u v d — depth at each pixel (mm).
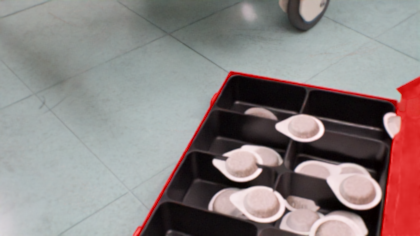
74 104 814
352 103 741
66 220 635
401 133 638
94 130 766
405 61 908
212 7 1065
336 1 1086
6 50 938
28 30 994
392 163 607
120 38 970
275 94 780
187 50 937
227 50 937
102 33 984
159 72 883
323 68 892
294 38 970
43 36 976
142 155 724
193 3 1079
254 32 987
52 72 883
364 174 666
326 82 859
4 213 643
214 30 992
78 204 654
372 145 662
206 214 579
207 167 665
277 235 557
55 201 658
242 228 571
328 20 1023
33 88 847
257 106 804
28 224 630
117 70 887
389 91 840
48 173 697
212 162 656
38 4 1077
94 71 885
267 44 953
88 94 834
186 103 816
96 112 799
